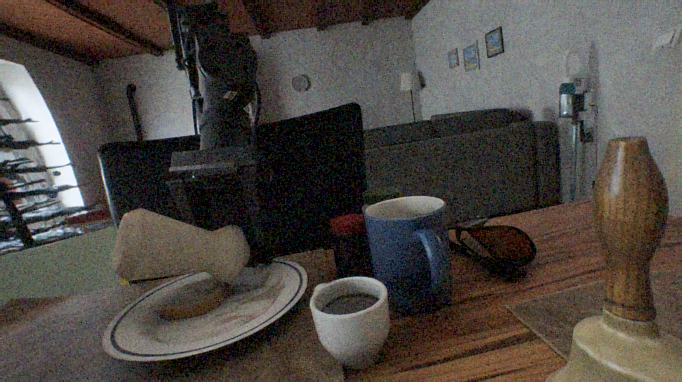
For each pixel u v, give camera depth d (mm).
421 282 317
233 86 366
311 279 434
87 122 4755
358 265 401
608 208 157
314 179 555
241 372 279
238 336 294
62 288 1599
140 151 549
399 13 5384
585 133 2367
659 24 1872
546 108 2754
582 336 182
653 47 1882
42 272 1554
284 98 5555
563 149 2640
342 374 252
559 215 518
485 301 329
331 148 555
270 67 5451
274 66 5455
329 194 553
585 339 179
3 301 1498
